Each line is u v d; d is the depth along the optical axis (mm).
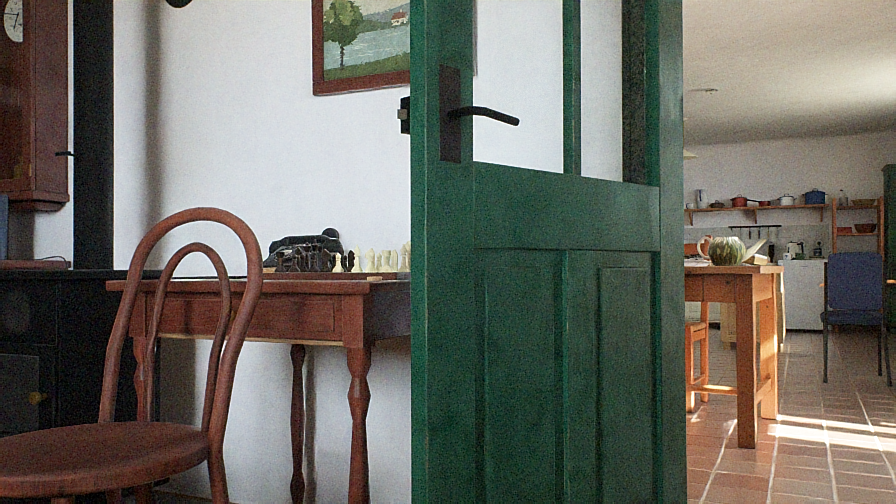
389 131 2211
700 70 6107
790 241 9350
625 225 1611
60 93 2781
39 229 2874
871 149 8994
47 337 1972
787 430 3498
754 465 2880
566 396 1462
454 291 1239
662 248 1719
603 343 1555
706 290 3245
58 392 1951
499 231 1322
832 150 9172
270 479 2383
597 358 1551
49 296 1971
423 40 1204
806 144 9295
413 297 1216
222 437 1326
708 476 2729
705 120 8176
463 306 1254
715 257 3462
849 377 5189
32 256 2889
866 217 9007
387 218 2210
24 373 1982
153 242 1574
